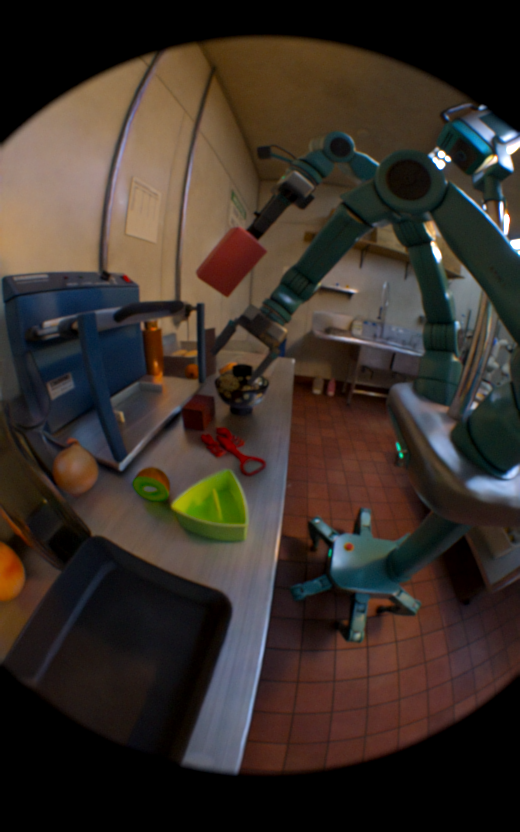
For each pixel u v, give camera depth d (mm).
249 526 250
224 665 93
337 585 605
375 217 185
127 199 445
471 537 681
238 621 138
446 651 289
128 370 553
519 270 85
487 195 118
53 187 169
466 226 107
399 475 1522
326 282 2510
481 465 201
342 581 615
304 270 332
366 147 896
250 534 239
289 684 342
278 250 2394
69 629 71
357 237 231
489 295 134
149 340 613
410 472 307
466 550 785
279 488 315
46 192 161
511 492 157
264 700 273
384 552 712
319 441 1937
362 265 2302
